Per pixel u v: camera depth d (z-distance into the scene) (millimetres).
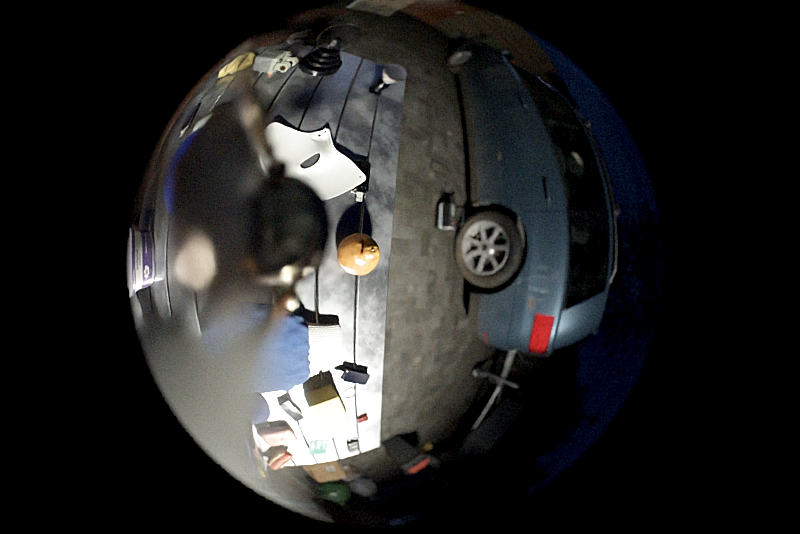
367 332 364
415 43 1216
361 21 674
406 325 1393
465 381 2134
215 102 108
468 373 2143
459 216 1698
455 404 2092
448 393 1912
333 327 303
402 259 1322
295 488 582
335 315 322
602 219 715
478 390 2516
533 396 2586
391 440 1352
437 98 1464
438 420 1900
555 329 902
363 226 344
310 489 716
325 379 311
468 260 1537
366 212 345
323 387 304
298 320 256
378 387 390
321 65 205
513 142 1085
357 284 347
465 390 2192
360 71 286
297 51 169
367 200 344
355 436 354
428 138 1405
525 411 2600
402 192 1281
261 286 87
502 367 3123
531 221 1058
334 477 793
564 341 902
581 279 2332
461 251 1566
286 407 243
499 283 1292
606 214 678
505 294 1213
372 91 308
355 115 305
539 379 2608
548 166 910
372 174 345
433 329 1590
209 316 183
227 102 131
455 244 1617
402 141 1246
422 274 1449
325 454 295
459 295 1782
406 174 1291
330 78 251
